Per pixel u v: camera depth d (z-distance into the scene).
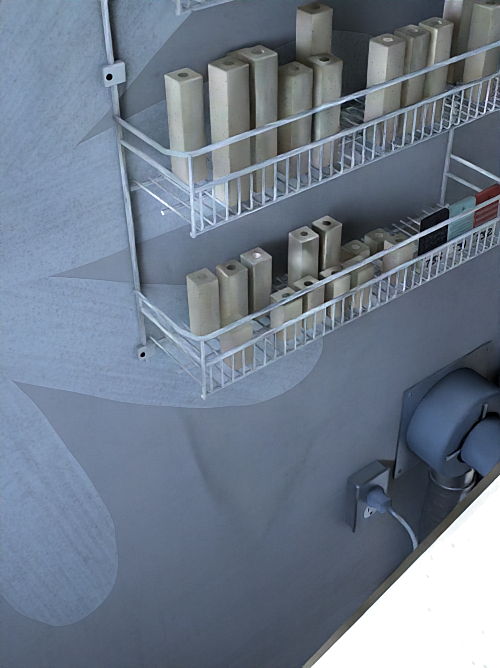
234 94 0.739
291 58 0.896
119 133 0.807
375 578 1.676
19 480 0.960
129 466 1.063
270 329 0.968
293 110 0.796
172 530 1.186
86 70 0.761
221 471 1.187
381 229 1.080
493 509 0.254
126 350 0.961
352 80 0.966
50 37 0.725
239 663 1.505
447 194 1.187
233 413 1.138
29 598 1.072
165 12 0.780
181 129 0.796
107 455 1.029
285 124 0.811
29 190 0.786
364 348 1.251
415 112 0.872
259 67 0.746
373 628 0.309
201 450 1.136
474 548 0.263
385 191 1.101
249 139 0.777
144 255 0.909
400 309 1.258
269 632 1.516
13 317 0.845
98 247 0.866
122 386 0.985
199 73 0.836
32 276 0.835
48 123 0.764
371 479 1.406
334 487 1.400
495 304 1.424
